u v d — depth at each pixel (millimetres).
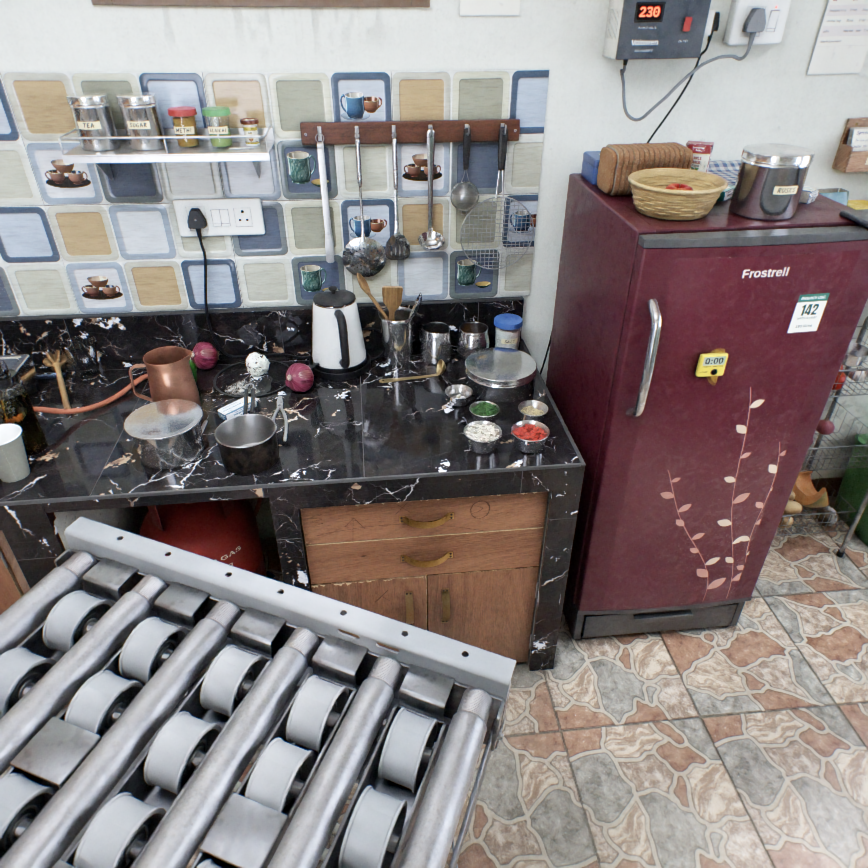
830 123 1859
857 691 1942
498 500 1629
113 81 1612
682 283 1405
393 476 1524
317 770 979
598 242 1616
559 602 1833
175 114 1576
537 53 1681
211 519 1809
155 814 958
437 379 1900
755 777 1731
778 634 2108
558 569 1758
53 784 1037
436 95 1702
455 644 1128
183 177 1745
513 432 1605
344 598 1760
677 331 1467
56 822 893
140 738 1005
